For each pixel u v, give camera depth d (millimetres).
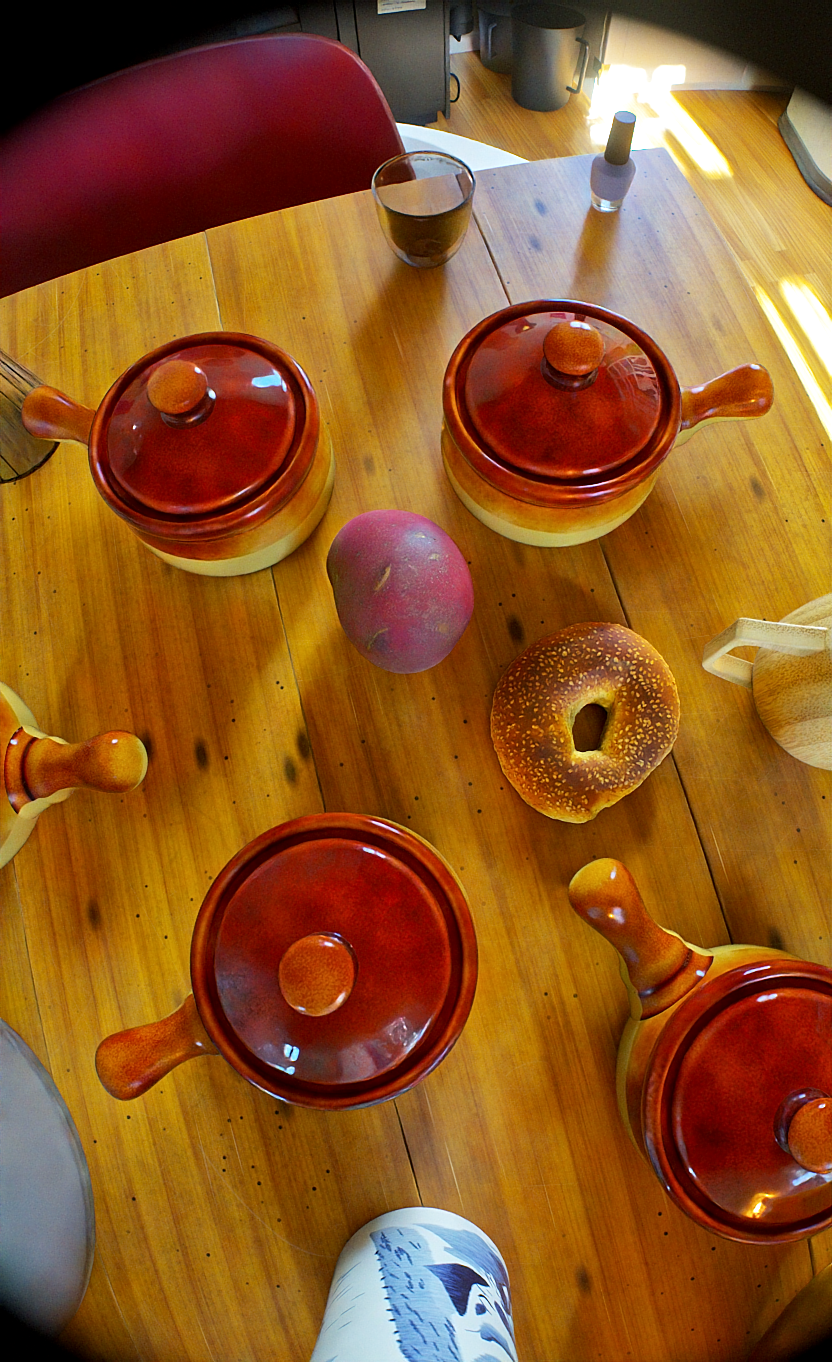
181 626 360
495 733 327
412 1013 250
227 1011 254
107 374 397
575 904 283
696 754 340
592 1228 294
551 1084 309
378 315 400
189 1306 288
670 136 1403
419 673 352
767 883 326
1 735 303
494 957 322
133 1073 266
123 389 321
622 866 285
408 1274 242
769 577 359
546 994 318
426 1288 233
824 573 359
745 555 362
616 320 320
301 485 322
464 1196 299
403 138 915
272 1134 307
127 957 325
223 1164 304
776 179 1372
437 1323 210
